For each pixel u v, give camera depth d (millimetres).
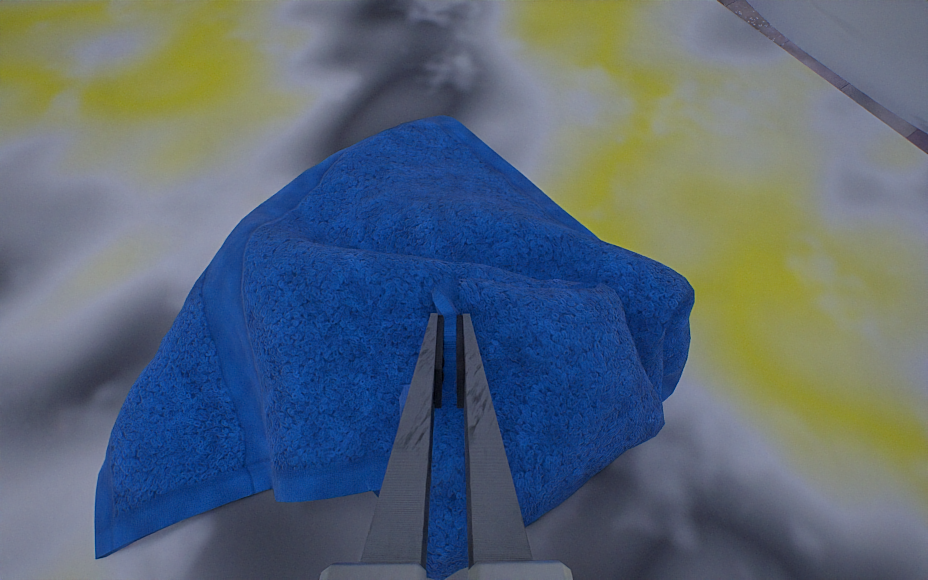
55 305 216
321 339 172
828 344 221
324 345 172
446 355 148
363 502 186
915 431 206
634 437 169
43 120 261
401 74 286
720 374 213
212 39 292
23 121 260
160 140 258
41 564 173
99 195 242
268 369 173
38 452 189
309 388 170
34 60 280
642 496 191
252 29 298
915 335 225
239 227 198
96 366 205
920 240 248
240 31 296
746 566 181
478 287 156
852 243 246
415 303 179
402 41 298
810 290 233
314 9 308
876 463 199
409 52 294
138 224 235
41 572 172
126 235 232
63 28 292
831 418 207
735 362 216
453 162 246
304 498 160
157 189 244
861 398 211
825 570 182
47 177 245
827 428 205
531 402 161
